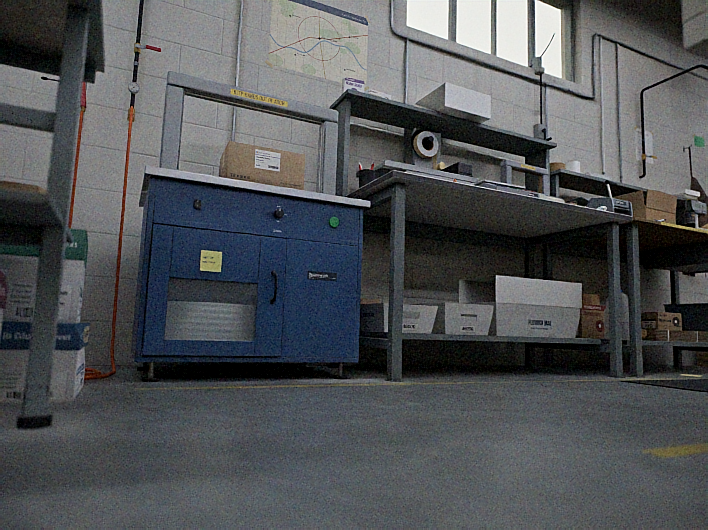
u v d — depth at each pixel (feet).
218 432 3.182
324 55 9.405
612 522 1.882
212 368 7.578
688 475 2.570
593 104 12.648
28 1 3.400
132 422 3.395
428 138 9.332
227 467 2.419
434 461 2.666
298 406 4.314
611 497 2.174
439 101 9.827
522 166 9.897
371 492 2.127
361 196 7.811
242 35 8.741
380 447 2.936
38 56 4.067
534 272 11.241
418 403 4.741
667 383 7.589
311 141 9.133
